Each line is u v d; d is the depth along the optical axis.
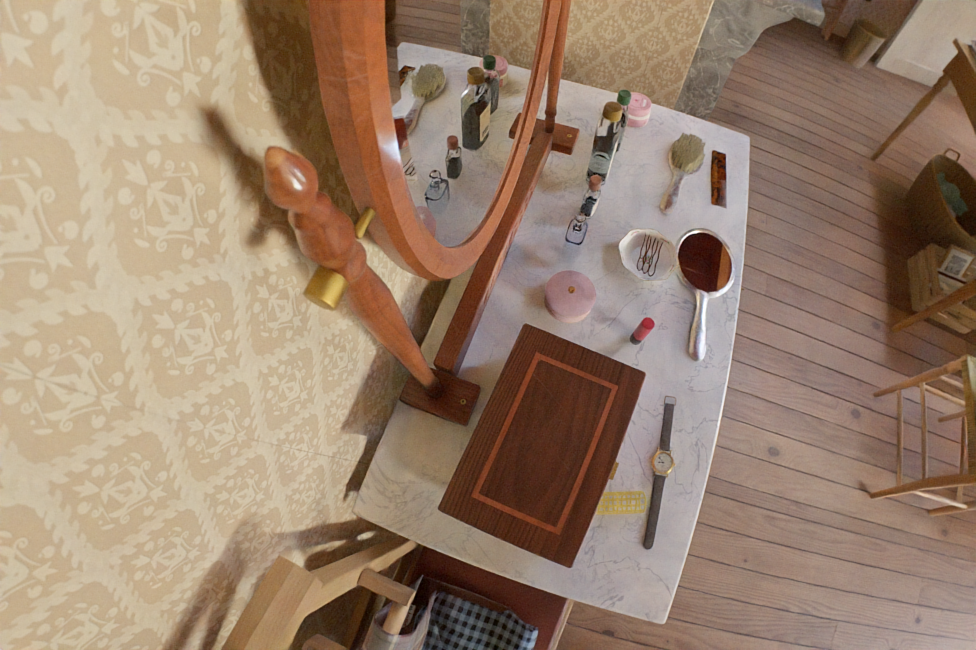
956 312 1.289
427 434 0.575
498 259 0.623
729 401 1.322
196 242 0.209
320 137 0.283
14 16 0.081
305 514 0.448
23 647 0.125
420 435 0.575
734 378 1.351
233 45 0.179
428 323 0.691
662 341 0.615
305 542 0.466
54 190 0.121
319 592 0.344
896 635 0.962
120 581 0.194
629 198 0.713
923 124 1.886
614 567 0.501
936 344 1.355
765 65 2.013
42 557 0.140
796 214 1.603
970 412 0.830
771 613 1.053
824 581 1.072
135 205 0.163
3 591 0.118
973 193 1.415
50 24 0.093
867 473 1.193
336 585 0.386
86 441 0.164
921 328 1.386
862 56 1.972
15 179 0.104
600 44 0.885
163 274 0.193
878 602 1.018
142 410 0.199
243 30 0.181
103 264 0.155
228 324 0.256
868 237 1.558
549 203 0.712
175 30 0.144
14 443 0.124
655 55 0.856
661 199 0.703
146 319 0.189
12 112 0.094
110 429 0.179
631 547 0.510
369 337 0.488
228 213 0.226
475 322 0.605
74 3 0.098
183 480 0.244
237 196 0.228
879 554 1.081
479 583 0.745
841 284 1.473
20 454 0.128
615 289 0.649
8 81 0.088
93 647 0.172
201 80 0.171
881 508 1.141
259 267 0.270
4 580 0.119
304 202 0.176
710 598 1.091
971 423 0.818
